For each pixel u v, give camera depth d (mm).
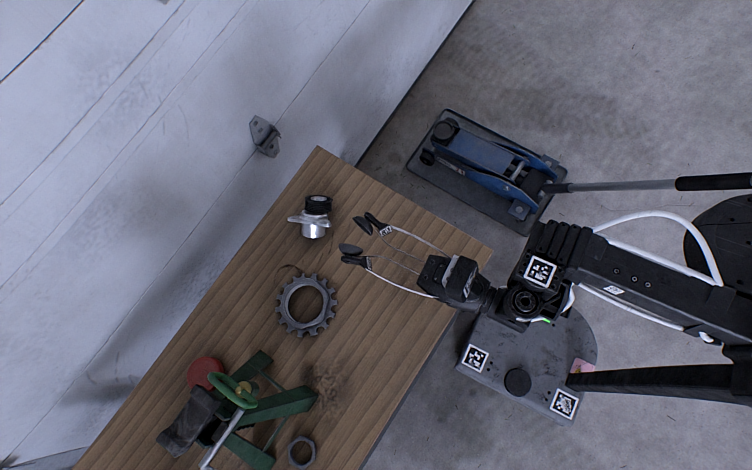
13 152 680
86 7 660
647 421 1423
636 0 1847
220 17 859
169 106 864
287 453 904
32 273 810
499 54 1858
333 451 894
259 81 1044
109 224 893
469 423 1482
